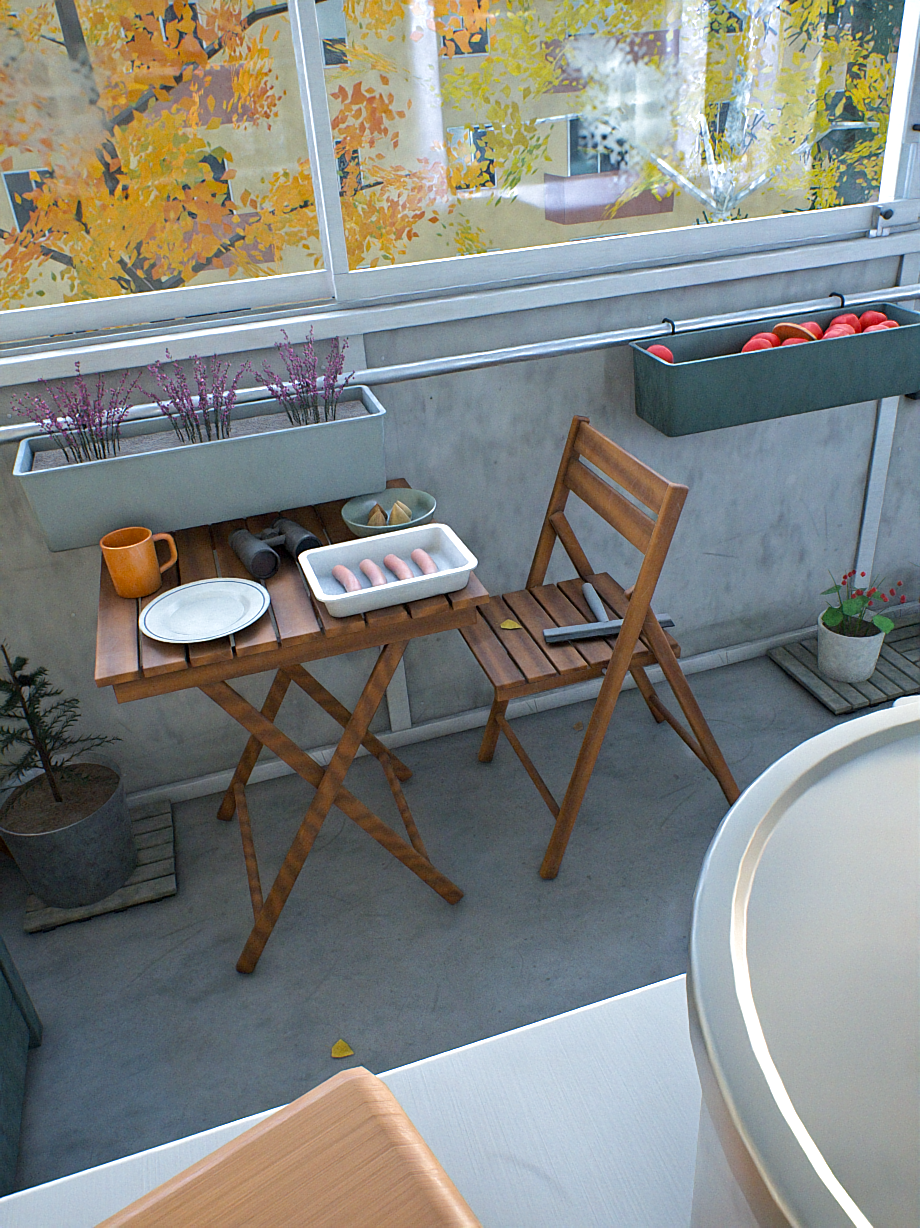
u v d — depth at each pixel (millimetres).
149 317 1775
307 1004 1693
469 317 1865
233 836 2087
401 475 2010
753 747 2222
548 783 2164
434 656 2249
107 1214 243
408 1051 1598
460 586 1485
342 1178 196
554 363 1997
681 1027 277
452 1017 1649
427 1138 254
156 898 1935
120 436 1678
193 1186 197
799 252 2014
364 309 1817
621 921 1804
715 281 1987
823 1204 106
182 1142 258
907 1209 106
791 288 2083
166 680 1402
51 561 1870
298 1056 1604
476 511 2104
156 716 2099
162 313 1779
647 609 1660
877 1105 117
